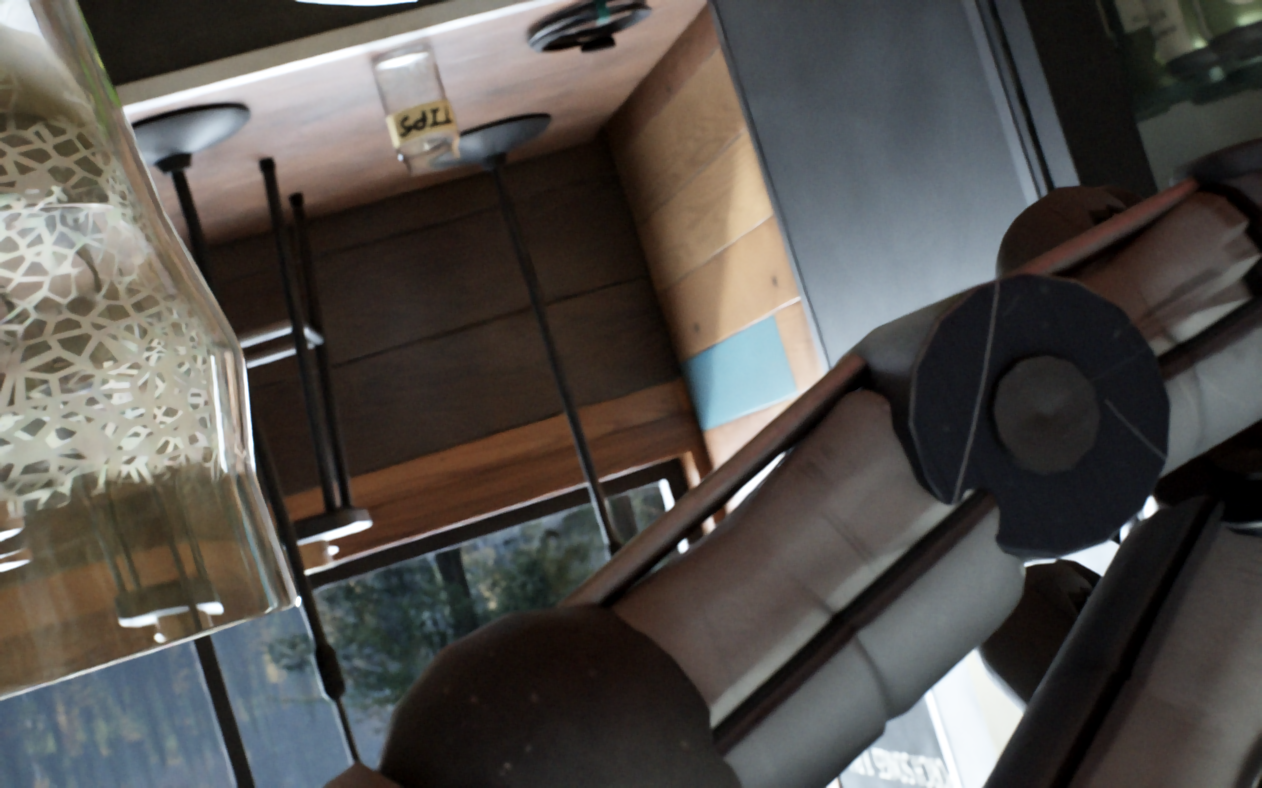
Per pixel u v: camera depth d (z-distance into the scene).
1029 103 1.659
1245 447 0.149
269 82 3.138
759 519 0.129
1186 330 0.134
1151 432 0.131
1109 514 0.130
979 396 0.128
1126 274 0.137
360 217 4.442
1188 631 0.138
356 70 3.234
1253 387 0.136
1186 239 0.137
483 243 4.485
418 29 3.108
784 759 0.123
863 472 0.129
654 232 4.412
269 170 3.665
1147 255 0.138
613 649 0.122
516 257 4.495
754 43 2.223
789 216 2.274
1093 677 0.135
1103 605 0.141
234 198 3.929
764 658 0.124
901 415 0.128
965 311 0.129
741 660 0.124
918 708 3.583
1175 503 0.147
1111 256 0.141
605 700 0.119
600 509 4.054
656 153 4.228
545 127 4.080
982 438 0.128
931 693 2.274
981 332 0.129
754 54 2.232
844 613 0.125
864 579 0.126
